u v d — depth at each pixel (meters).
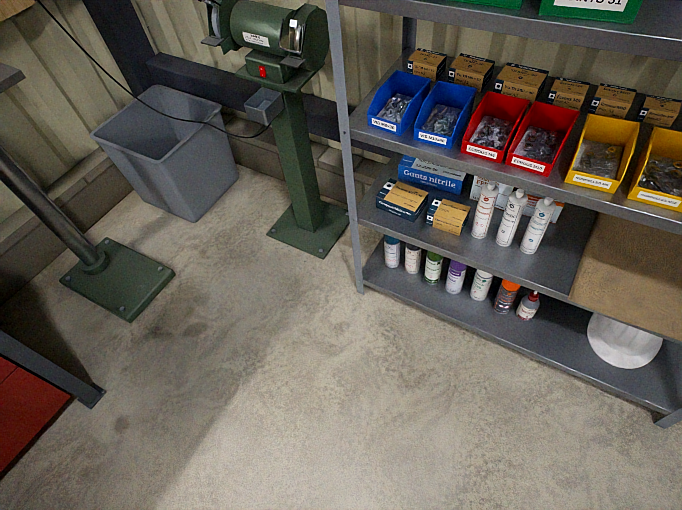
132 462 1.638
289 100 1.599
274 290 2.022
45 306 2.084
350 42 1.745
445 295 1.790
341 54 1.066
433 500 1.480
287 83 1.500
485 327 1.694
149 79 2.338
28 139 2.051
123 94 2.399
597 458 1.513
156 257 2.199
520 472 1.507
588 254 1.365
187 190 2.153
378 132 1.220
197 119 2.300
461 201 1.548
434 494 1.490
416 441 1.590
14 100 1.967
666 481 1.462
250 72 1.532
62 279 2.105
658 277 1.301
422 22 1.497
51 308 2.074
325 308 1.942
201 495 1.552
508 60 1.487
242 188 2.434
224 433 1.667
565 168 1.077
